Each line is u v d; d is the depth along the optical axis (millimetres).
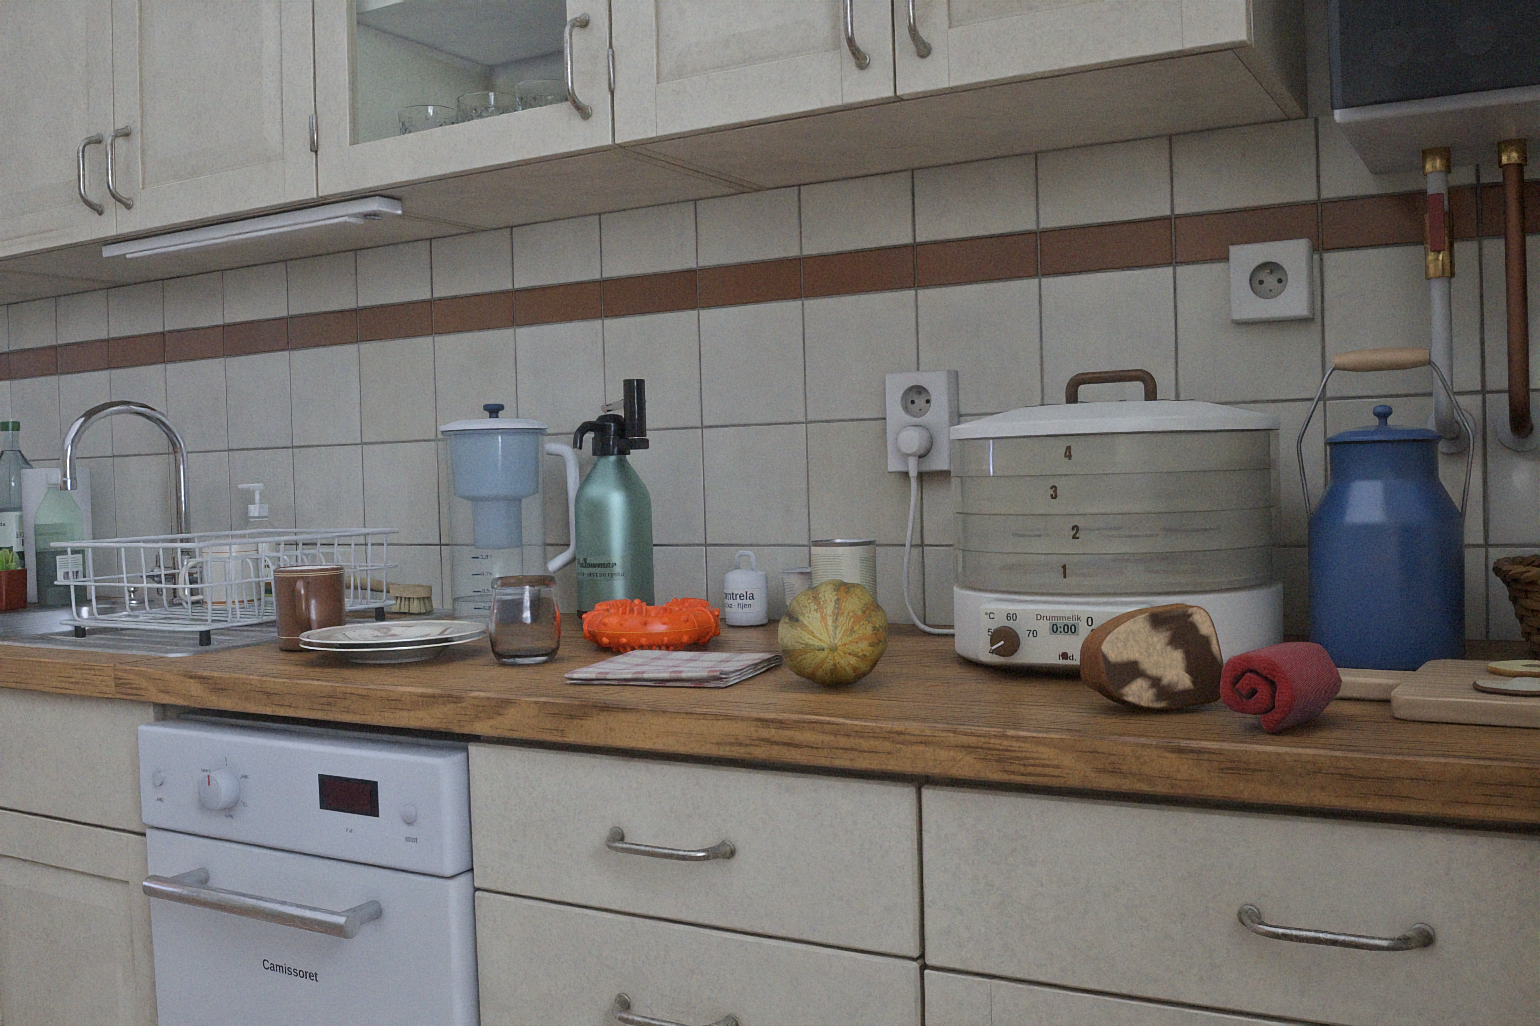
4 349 2576
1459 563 1192
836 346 1722
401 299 2072
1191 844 960
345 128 1687
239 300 2247
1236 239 1483
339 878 1341
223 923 1429
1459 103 1127
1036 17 1260
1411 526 1174
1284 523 1470
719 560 1817
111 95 1909
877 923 1081
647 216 1851
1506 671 1039
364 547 2129
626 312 1874
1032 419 1237
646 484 1868
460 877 1283
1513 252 1249
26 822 1632
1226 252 1489
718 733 1116
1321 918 919
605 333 1892
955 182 1637
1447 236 1273
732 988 1149
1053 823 1009
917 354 1672
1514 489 1360
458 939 1276
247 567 1927
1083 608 1191
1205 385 1505
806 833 1109
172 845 1464
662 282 1844
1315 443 1452
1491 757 849
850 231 1706
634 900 1194
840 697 1161
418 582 2076
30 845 1630
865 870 1085
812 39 1377
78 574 2289
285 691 1361
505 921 1267
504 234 1971
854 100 1352
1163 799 990
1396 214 1404
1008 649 1204
